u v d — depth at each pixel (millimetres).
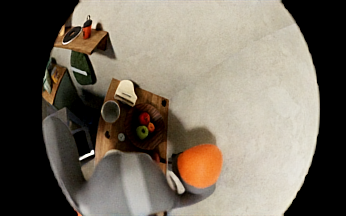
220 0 139
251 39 236
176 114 606
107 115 396
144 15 198
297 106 87
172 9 192
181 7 186
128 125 432
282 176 78
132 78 500
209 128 376
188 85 574
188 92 557
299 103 78
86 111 733
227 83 348
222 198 220
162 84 570
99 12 100
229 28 230
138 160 134
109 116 403
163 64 425
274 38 143
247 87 270
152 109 549
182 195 174
